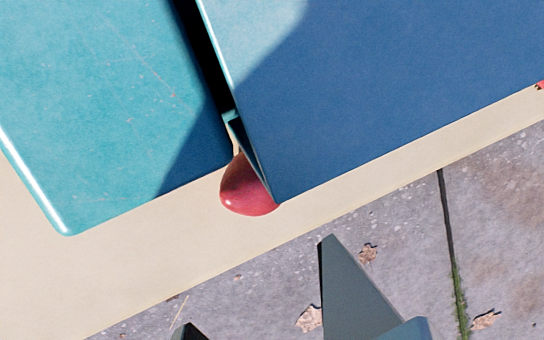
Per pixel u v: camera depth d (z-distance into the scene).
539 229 1.506
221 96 0.189
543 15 0.151
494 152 1.334
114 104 0.143
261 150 0.145
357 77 0.143
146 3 0.134
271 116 0.141
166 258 0.266
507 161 1.359
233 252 0.276
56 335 0.267
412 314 1.510
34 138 0.141
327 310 0.156
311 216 0.280
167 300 1.243
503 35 0.151
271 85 0.137
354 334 0.142
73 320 0.266
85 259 0.253
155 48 0.140
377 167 0.278
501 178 1.379
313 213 0.279
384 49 0.142
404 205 1.326
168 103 0.147
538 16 0.151
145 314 1.246
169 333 1.291
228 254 0.275
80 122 0.143
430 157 0.285
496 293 1.575
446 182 1.332
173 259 0.267
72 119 0.142
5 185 0.227
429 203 1.346
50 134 0.142
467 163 1.324
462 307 1.558
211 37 0.128
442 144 0.284
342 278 0.162
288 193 0.153
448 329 1.584
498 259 1.512
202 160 0.158
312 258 1.316
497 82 0.157
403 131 0.155
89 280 0.259
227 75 0.133
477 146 0.292
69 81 0.137
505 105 0.284
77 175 0.149
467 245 1.451
